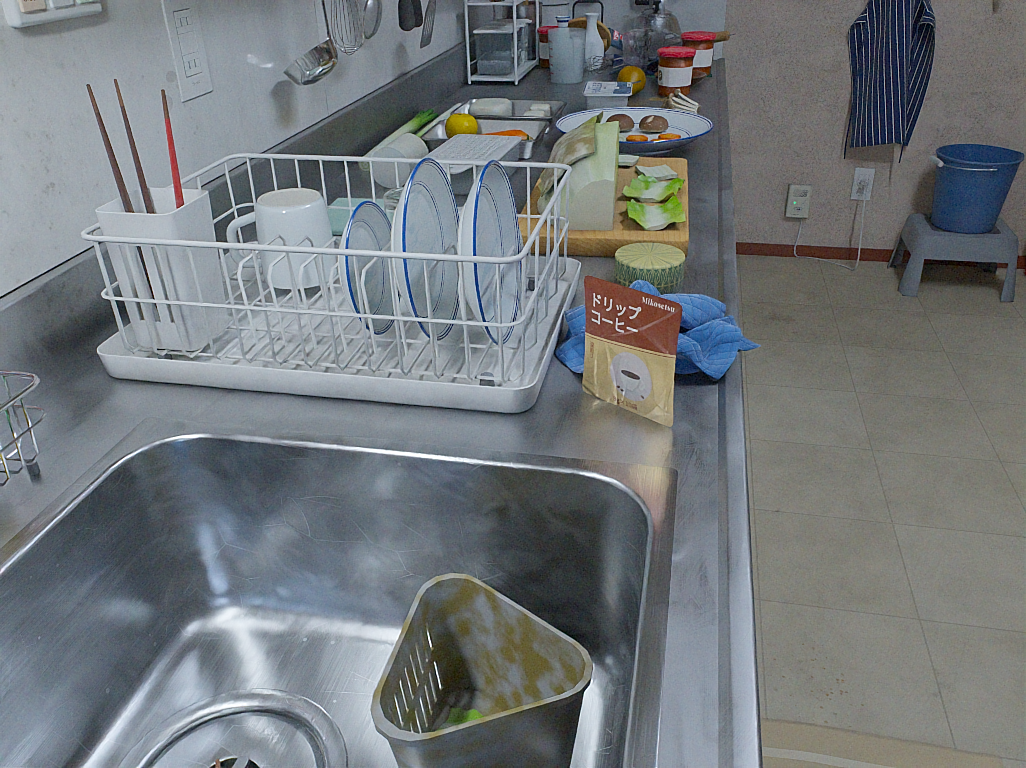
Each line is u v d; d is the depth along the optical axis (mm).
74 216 830
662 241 1031
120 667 697
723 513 603
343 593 766
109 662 683
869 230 3265
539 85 2070
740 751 432
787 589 1746
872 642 1617
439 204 825
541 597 721
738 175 3264
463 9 2094
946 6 2857
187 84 991
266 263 925
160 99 946
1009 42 2871
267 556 765
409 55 1733
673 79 1878
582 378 785
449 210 838
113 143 876
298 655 749
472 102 1756
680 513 608
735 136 3197
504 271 837
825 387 2465
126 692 698
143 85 916
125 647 702
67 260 833
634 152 1452
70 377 808
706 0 2991
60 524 621
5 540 598
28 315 760
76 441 709
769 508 1980
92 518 654
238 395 771
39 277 789
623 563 663
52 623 619
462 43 2090
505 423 719
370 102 1506
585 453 677
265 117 1179
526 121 1571
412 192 768
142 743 673
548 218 795
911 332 2764
